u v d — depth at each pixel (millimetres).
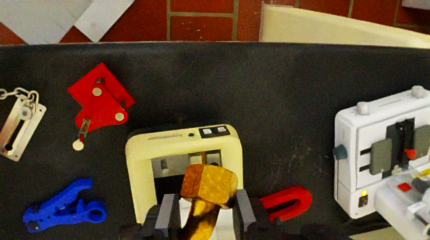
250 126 500
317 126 532
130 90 432
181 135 414
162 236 110
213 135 411
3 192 446
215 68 448
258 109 491
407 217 450
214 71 449
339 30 760
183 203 383
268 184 558
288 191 565
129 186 493
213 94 463
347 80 509
